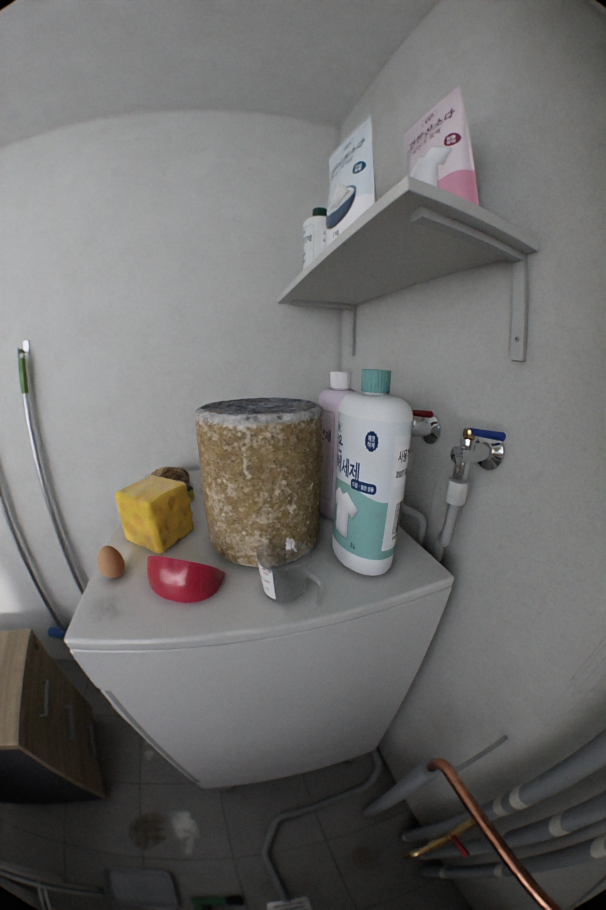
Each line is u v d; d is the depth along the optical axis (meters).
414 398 0.581
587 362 0.234
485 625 0.393
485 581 0.404
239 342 0.827
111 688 0.286
